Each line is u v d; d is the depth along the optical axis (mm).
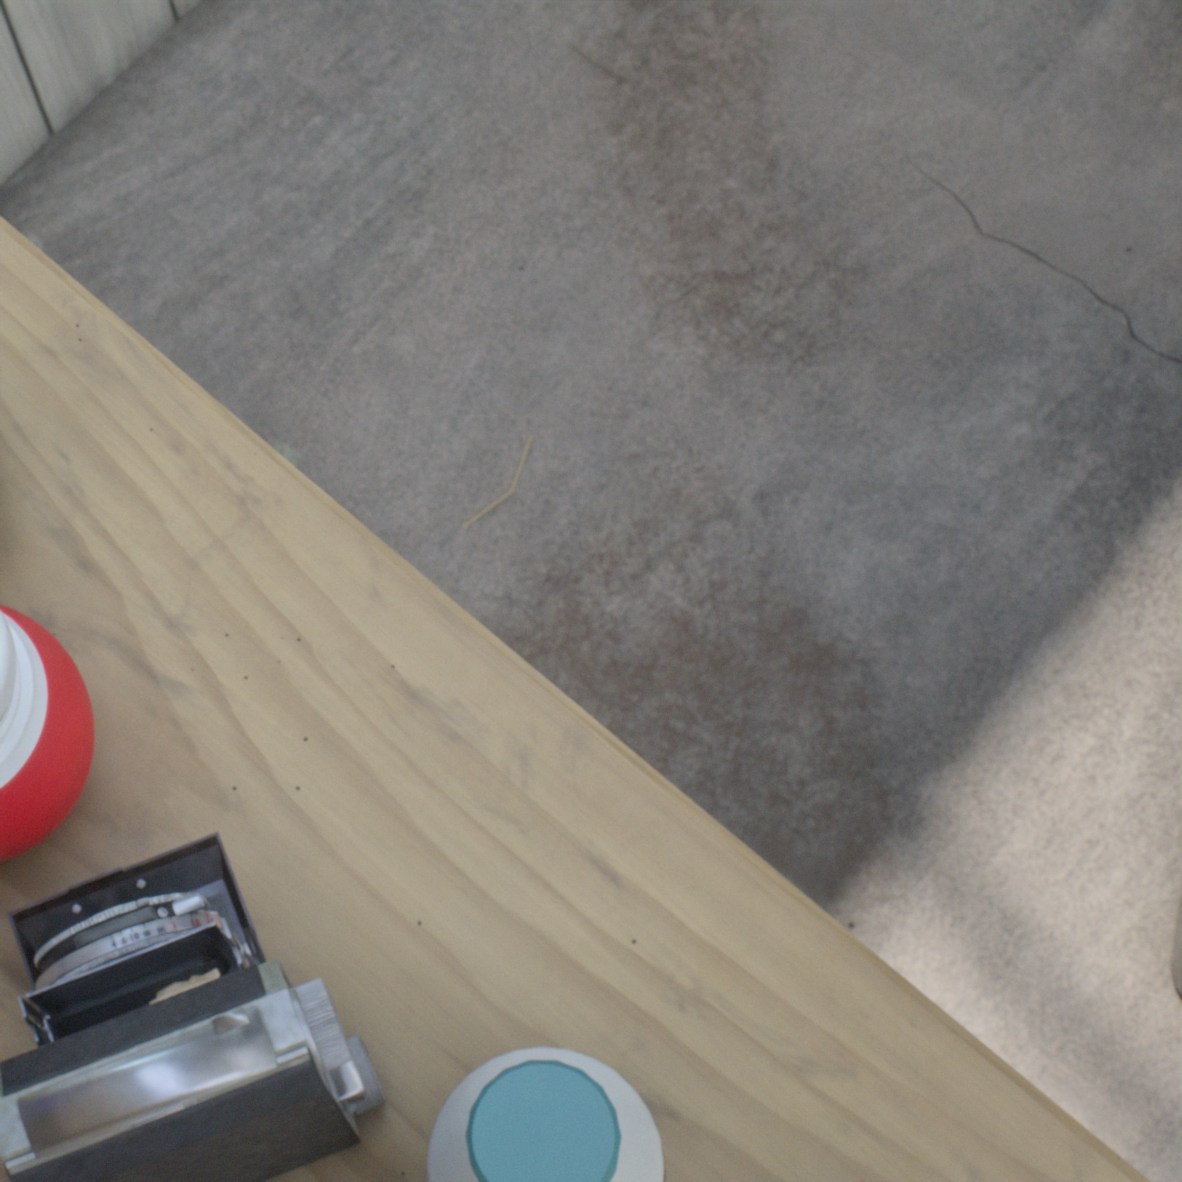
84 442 723
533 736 659
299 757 665
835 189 1720
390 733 665
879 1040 605
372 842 650
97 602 696
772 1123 598
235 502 707
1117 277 1655
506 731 661
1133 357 1622
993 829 1472
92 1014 554
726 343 1669
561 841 643
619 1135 476
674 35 1804
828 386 1642
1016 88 1743
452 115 1793
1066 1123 588
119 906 578
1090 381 1618
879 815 1486
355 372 1694
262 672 679
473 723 664
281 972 523
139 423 724
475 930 634
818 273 1687
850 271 1685
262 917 643
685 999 617
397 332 1706
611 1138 474
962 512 1582
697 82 1780
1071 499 1576
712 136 1755
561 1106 479
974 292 1664
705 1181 592
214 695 677
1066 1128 587
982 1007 1417
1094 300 1648
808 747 1515
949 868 1463
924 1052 602
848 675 1536
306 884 646
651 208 1731
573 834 644
